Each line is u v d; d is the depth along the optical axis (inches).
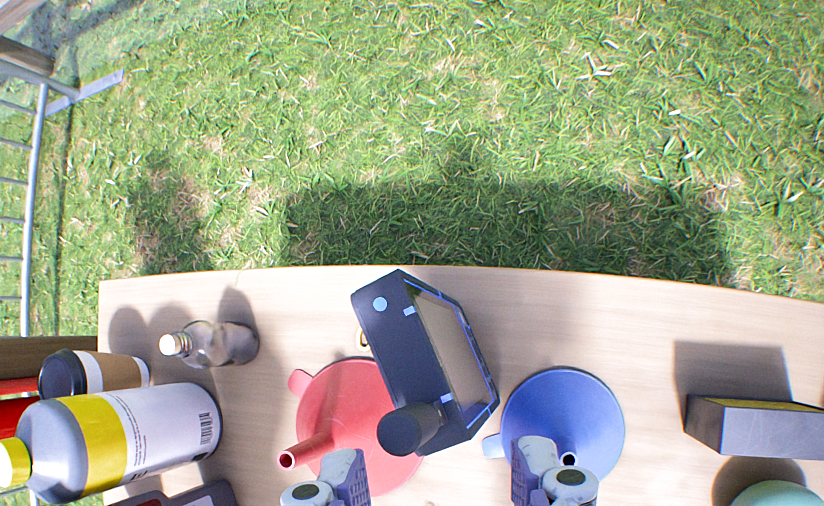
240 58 40.72
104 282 20.08
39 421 12.08
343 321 15.44
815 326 9.12
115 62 48.03
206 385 18.25
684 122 25.83
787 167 22.80
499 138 32.34
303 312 16.01
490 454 13.91
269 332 16.70
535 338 12.92
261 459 17.62
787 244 24.01
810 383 9.41
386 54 34.73
